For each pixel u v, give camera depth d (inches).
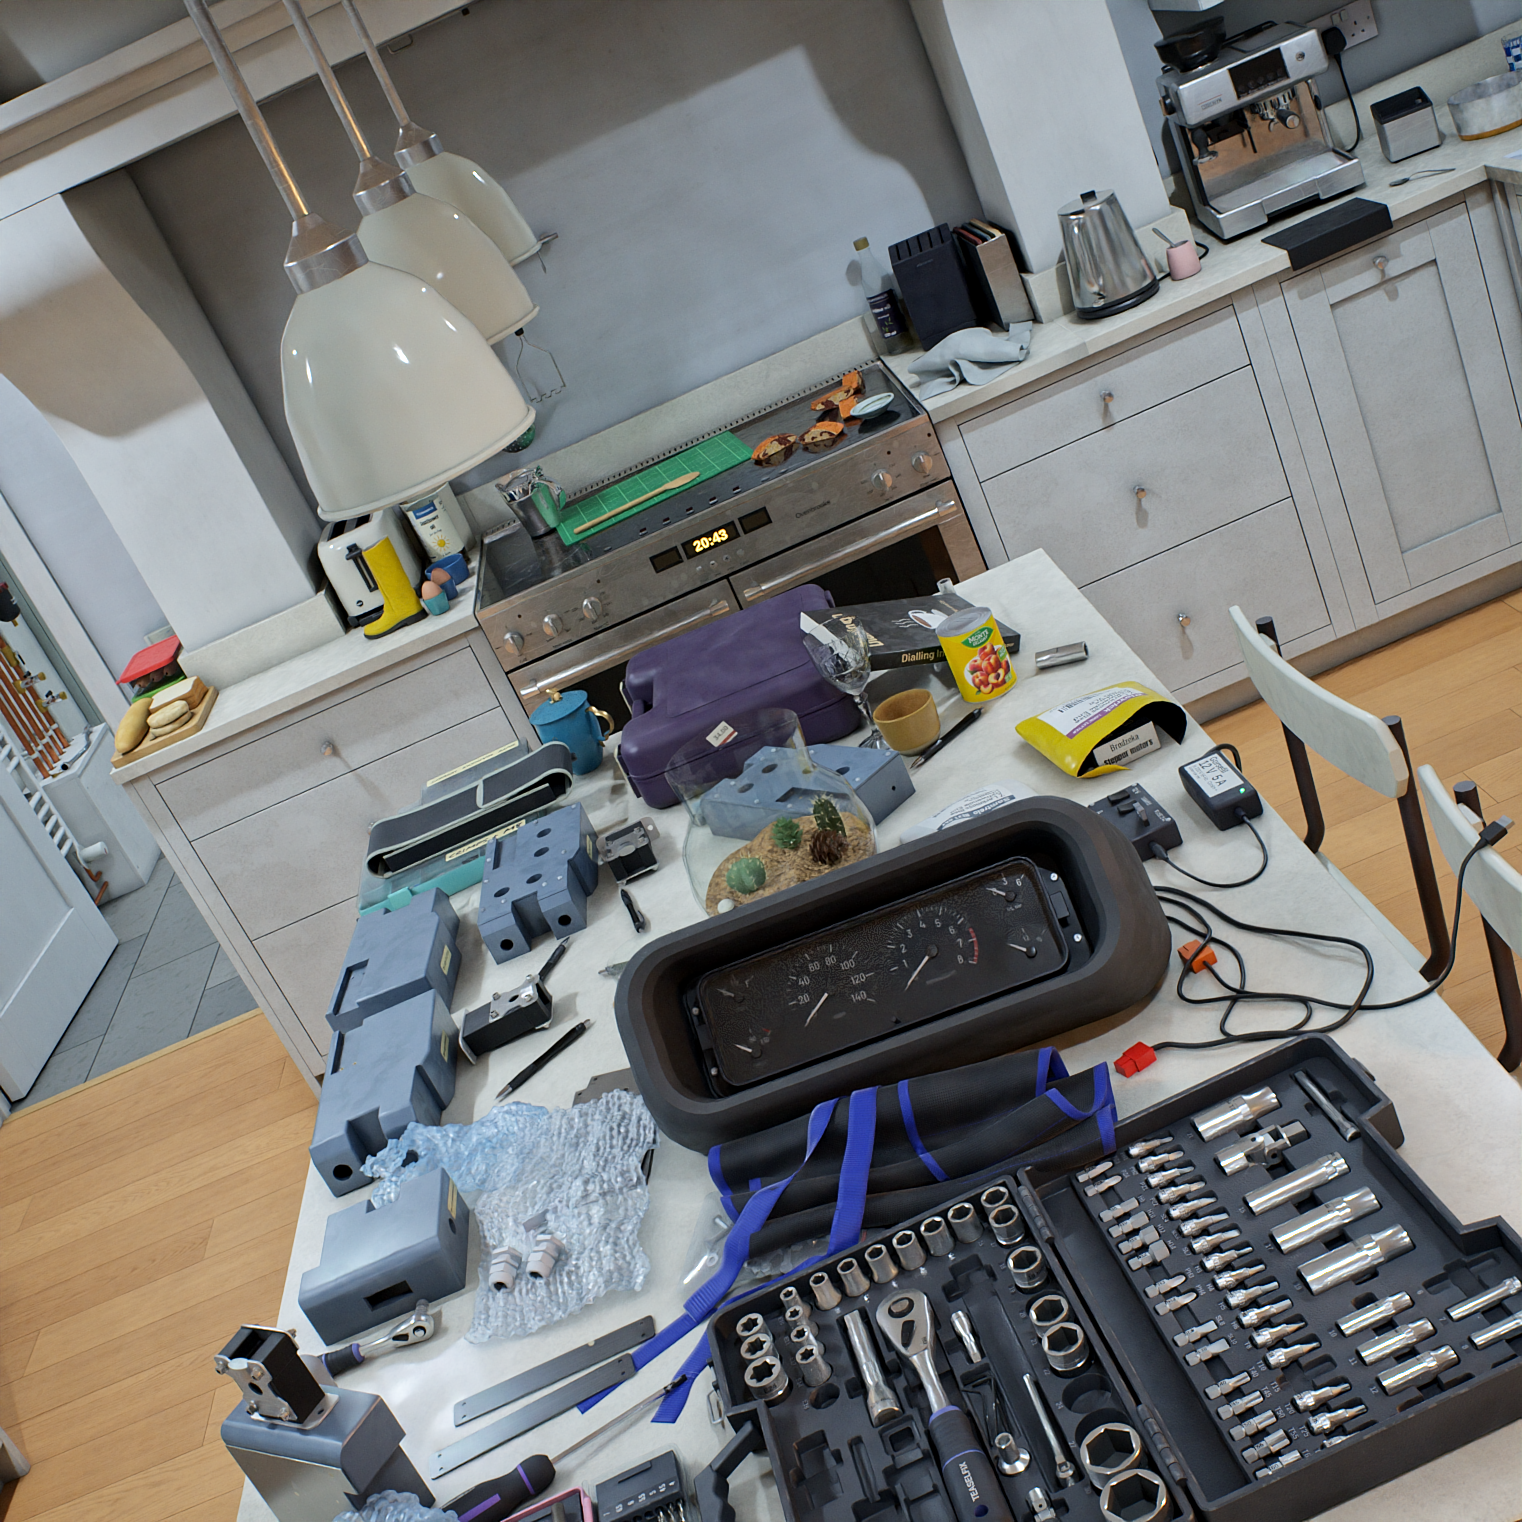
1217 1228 54.30
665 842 95.41
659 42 156.20
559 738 106.09
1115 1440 48.35
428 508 158.87
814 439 151.42
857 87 159.11
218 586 156.09
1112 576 153.16
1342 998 62.62
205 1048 186.56
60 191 134.78
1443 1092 56.78
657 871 92.80
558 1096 77.79
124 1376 140.78
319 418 46.80
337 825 154.84
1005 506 149.98
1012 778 86.05
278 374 163.50
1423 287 146.82
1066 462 149.08
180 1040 190.76
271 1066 176.89
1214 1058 62.60
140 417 150.07
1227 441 149.73
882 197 162.79
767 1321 58.75
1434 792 66.14
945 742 91.89
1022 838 65.78
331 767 152.84
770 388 167.43
